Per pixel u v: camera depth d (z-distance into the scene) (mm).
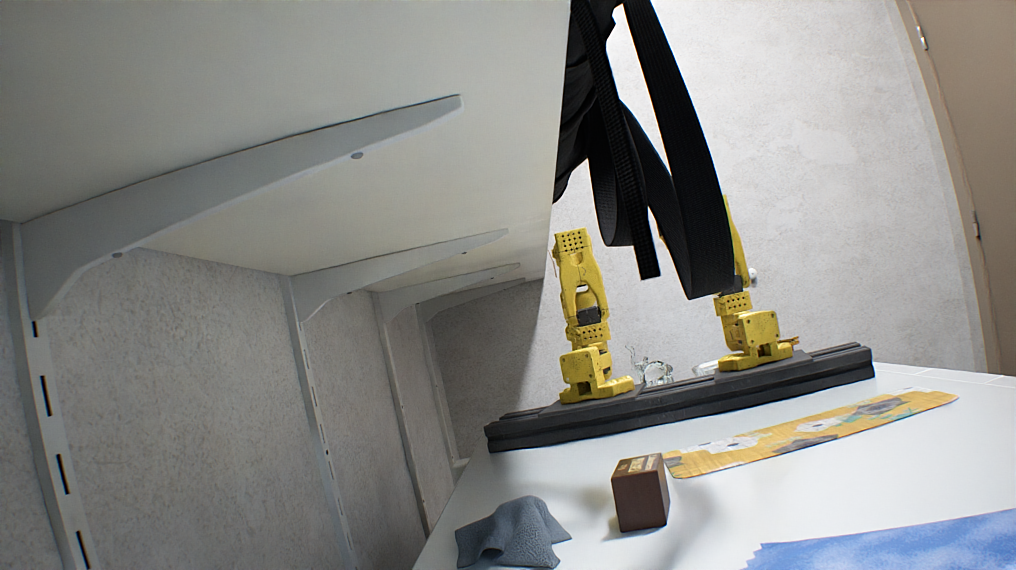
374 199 584
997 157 1733
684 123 496
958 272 2089
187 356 618
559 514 618
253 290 821
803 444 637
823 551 335
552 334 2151
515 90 384
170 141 331
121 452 470
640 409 962
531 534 508
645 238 288
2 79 208
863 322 2101
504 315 2161
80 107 257
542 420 1000
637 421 963
